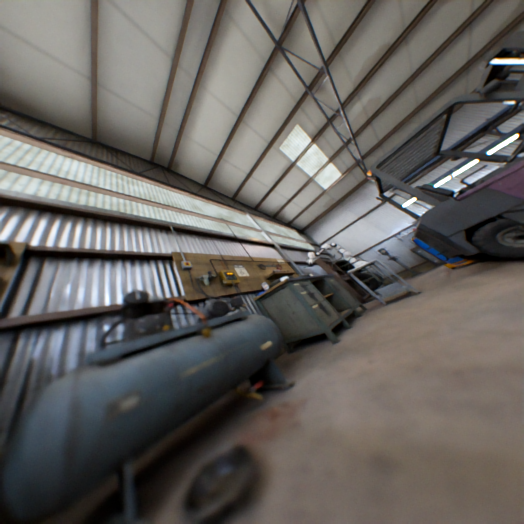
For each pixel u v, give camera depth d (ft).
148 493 1.774
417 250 16.037
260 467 1.506
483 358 1.689
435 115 5.759
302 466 1.346
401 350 2.560
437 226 5.555
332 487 1.108
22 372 2.726
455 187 16.091
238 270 7.848
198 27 9.146
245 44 9.987
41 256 4.188
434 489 0.896
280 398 2.654
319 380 2.708
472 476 0.885
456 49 12.519
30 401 2.544
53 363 2.952
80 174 7.618
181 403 1.992
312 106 13.465
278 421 2.075
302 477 1.257
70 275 4.179
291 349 5.548
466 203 5.129
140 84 9.879
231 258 8.355
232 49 10.039
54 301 3.616
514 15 11.686
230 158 15.447
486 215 4.853
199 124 12.762
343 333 5.147
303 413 2.025
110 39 8.144
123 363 2.072
